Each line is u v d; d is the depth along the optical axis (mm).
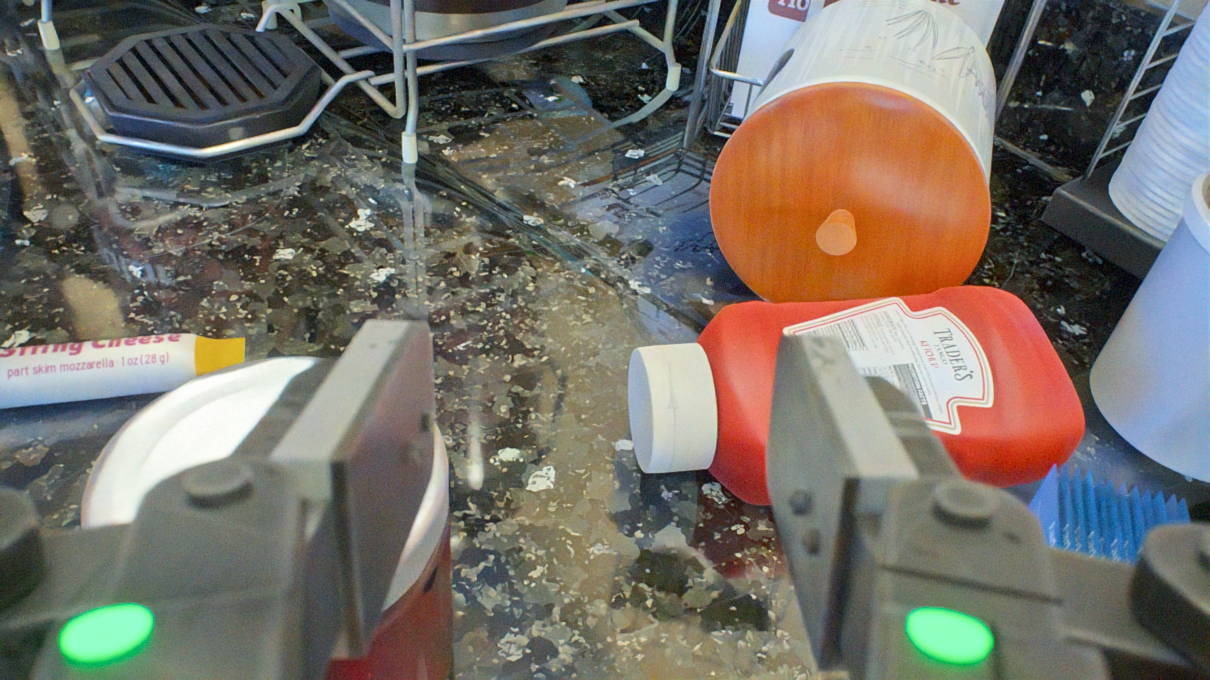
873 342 358
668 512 351
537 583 322
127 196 459
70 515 322
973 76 422
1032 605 64
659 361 341
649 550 338
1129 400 401
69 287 407
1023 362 355
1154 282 388
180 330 395
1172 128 452
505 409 381
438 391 385
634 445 371
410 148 503
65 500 326
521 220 481
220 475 74
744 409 331
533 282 444
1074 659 52
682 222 496
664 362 340
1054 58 573
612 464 366
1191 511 381
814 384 99
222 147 471
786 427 110
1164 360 381
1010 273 494
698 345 353
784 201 408
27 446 342
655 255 471
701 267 468
